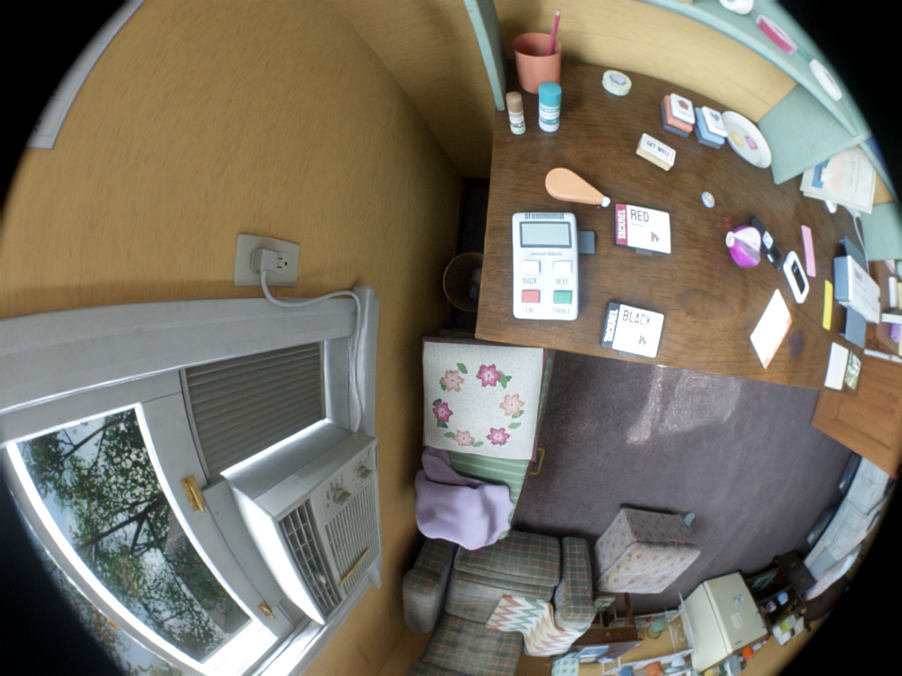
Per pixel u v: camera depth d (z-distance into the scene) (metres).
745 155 0.205
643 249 0.315
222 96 0.141
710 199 0.264
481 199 1.115
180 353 0.186
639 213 0.307
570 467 1.133
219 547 0.239
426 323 0.928
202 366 0.275
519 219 0.345
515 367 0.603
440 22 0.259
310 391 0.520
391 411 0.752
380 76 0.390
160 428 0.189
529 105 0.342
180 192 0.152
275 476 0.336
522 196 0.374
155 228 0.137
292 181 0.305
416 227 0.734
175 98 0.087
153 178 0.113
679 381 0.929
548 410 1.140
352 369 0.525
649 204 0.311
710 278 0.291
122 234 0.100
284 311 0.332
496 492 0.724
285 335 0.345
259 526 0.262
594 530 1.118
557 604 0.719
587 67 0.288
